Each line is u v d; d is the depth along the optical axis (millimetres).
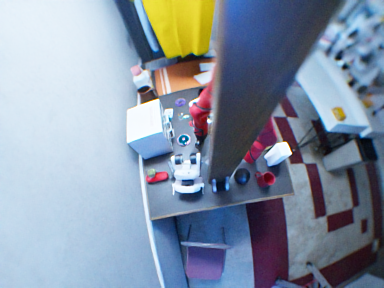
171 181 838
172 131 831
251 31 55
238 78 123
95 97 371
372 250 1369
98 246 397
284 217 1625
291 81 112
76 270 280
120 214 573
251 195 791
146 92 672
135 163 794
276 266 1646
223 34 62
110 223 489
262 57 84
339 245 1505
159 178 804
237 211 1691
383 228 1310
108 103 474
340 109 646
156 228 1015
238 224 1693
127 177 677
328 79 695
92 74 314
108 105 477
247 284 1692
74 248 293
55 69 156
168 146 748
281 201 1625
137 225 723
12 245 123
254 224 1672
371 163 1325
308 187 1568
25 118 130
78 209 331
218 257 1234
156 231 1003
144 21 322
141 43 1014
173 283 1138
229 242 1709
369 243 1386
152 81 838
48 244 211
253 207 1669
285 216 1623
